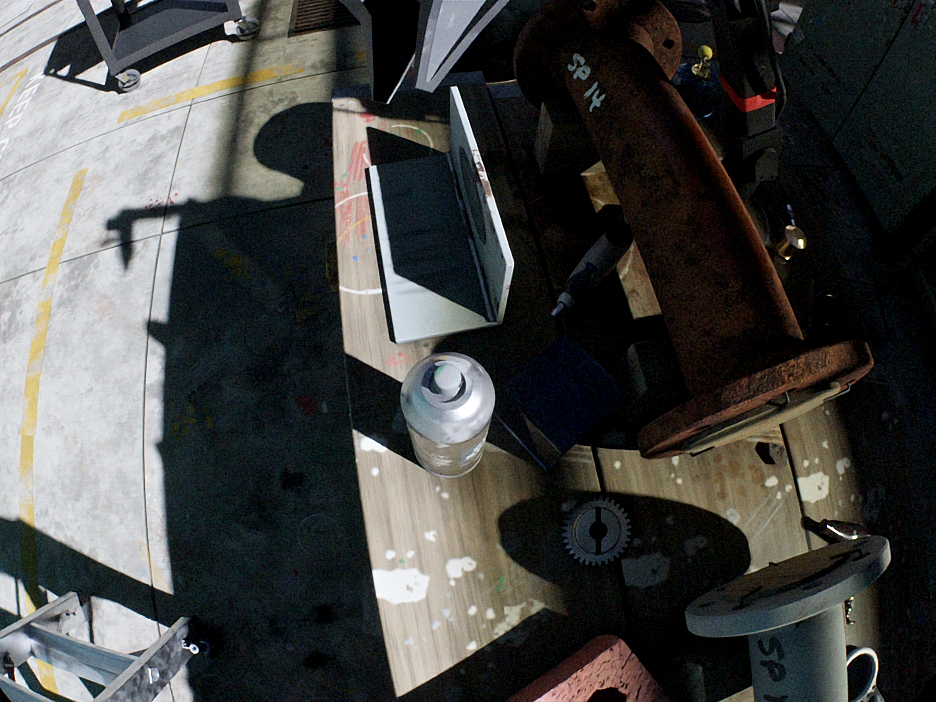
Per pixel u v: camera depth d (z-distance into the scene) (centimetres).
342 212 59.9
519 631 41.4
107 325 136.0
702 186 40.1
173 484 117.5
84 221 153.5
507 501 46.6
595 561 43.7
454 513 46.1
